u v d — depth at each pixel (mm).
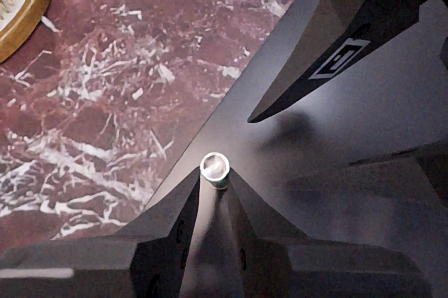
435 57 176
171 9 195
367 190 86
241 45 185
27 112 181
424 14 184
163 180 166
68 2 201
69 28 196
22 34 189
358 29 86
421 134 164
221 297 148
